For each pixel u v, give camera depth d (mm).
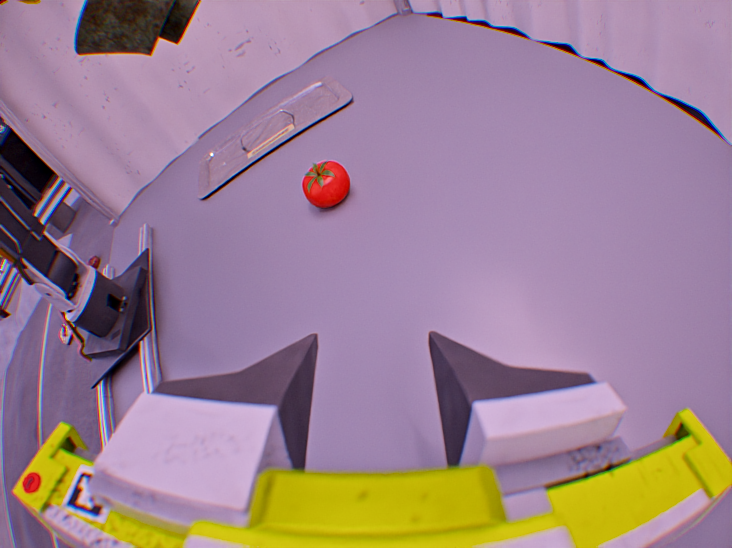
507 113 386
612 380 207
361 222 377
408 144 417
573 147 323
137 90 564
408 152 409
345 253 363
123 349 390
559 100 367
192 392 76
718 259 199
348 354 303
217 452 56
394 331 298
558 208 296
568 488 54
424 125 427
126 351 394
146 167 700
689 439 54
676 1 174
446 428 96
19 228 250
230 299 395
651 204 255
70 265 343
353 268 349
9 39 253
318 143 494
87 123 543
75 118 518
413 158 400
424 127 425
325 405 285
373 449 251
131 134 628
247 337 356
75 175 590
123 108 579
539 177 321
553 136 341
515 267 285
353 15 700
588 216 279
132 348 397
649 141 287
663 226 240
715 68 196
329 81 592
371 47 642
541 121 359
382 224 364
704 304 192
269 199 466
